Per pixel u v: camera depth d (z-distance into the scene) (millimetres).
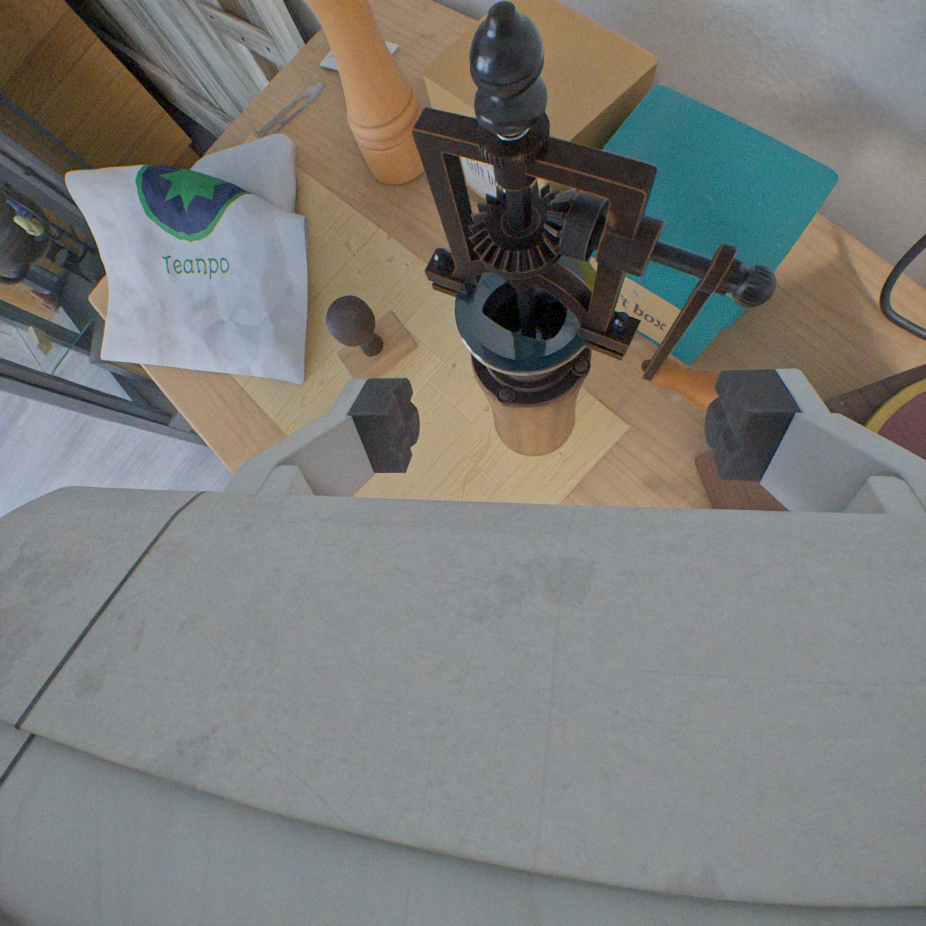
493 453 299
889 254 273
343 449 92
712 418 90
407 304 325
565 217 94
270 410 340
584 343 142
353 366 306
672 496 274
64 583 56
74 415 1517
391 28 364
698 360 279
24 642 50
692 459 274
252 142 352
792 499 77
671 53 277
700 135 210
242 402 349
